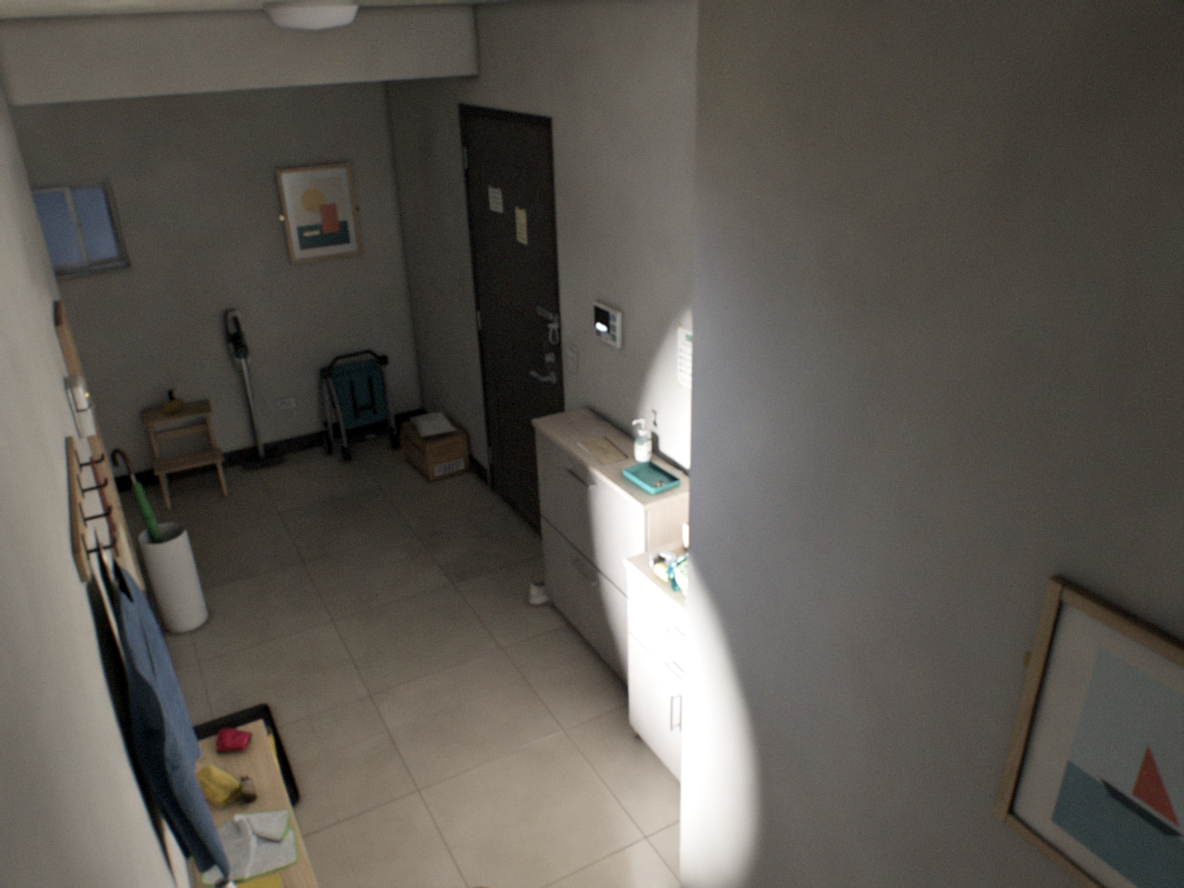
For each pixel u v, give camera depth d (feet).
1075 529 3.840
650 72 9.731
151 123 15.868
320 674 12.693
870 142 4.334
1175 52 3.044
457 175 15.382
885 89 4.178
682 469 11.110
